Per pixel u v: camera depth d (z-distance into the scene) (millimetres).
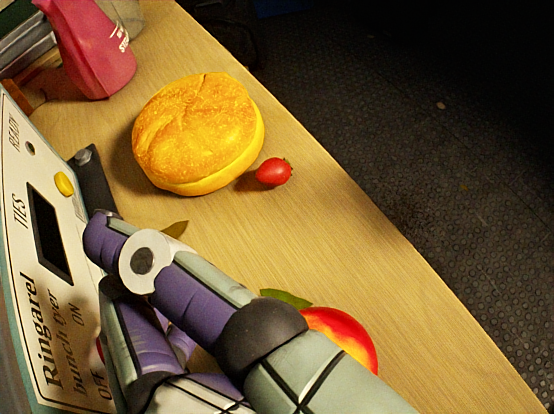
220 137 306
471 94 1371
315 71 1570
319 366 77
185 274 94
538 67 1388
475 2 1670
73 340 185
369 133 1360
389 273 274
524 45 1466
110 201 346
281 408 72
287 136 353
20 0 646
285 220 311
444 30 1584
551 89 1319
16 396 108
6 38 590
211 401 77
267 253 300
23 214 207
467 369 229
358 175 1283
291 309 91
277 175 308
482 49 1487
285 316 87
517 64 1414
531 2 1627
